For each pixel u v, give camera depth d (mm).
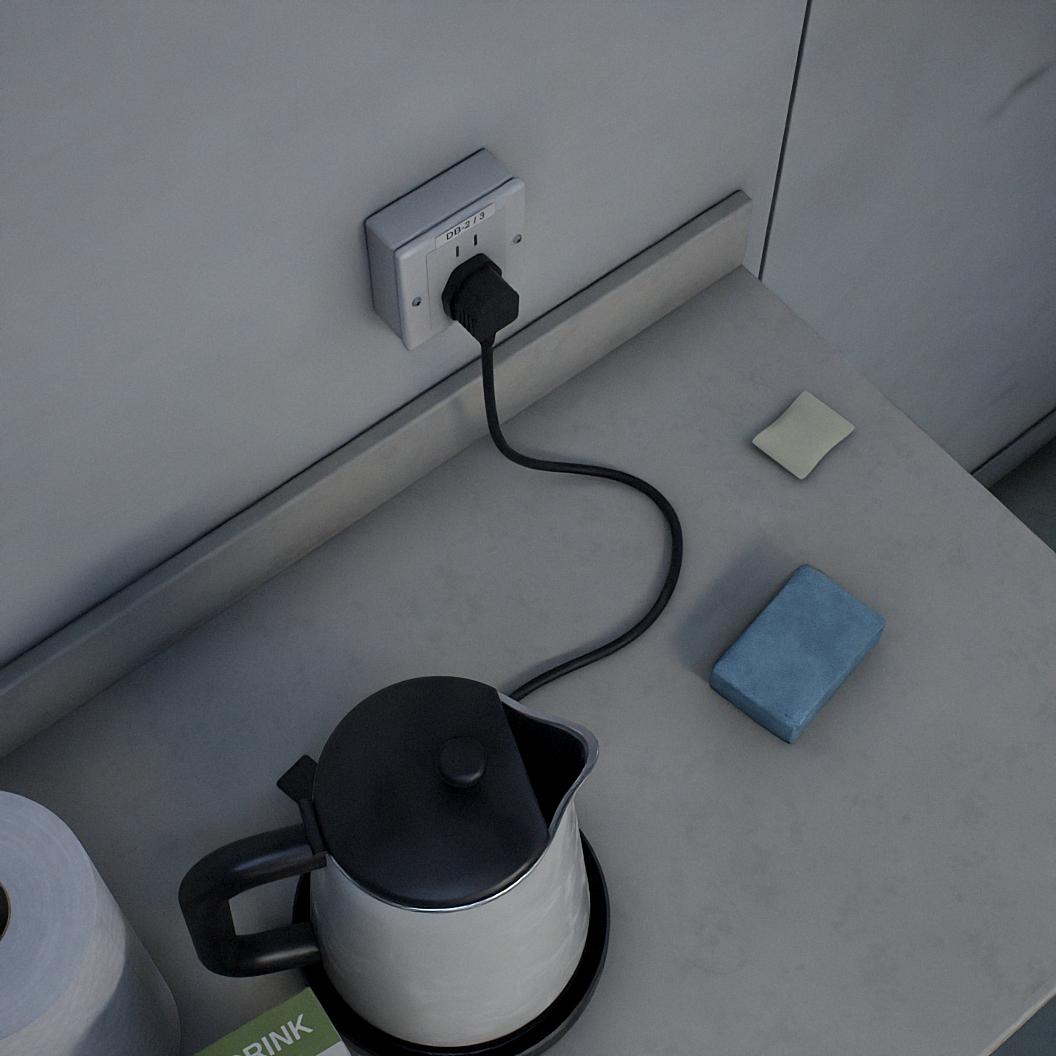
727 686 1099
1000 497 2224
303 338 1019
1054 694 1122
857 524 1183
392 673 1127
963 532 1181
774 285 1391
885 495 1194
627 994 1026
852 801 1086
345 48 866
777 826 1078
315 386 1062
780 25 1119
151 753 1098
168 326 929
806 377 1242
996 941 1042
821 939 1043
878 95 1277
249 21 809
